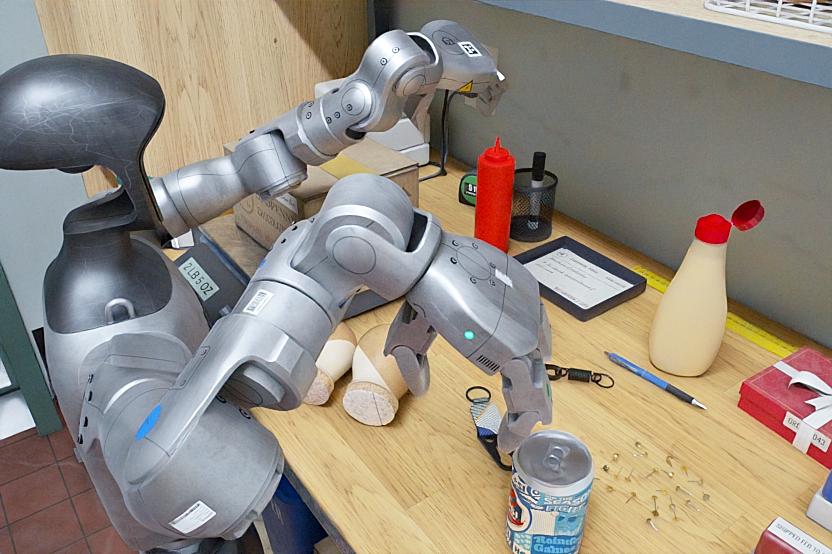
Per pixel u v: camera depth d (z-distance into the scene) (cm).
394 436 76.2
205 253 101.3
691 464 72.5
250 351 36.5
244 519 36.2
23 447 195.7
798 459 73.0
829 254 86.6
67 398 55.2
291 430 77.0
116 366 50.2
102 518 175.0
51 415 197.7
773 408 75.3
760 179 91.0
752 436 75.9
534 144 124.1
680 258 105.8
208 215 74.6
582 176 117.0
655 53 97.9
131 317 56.2
